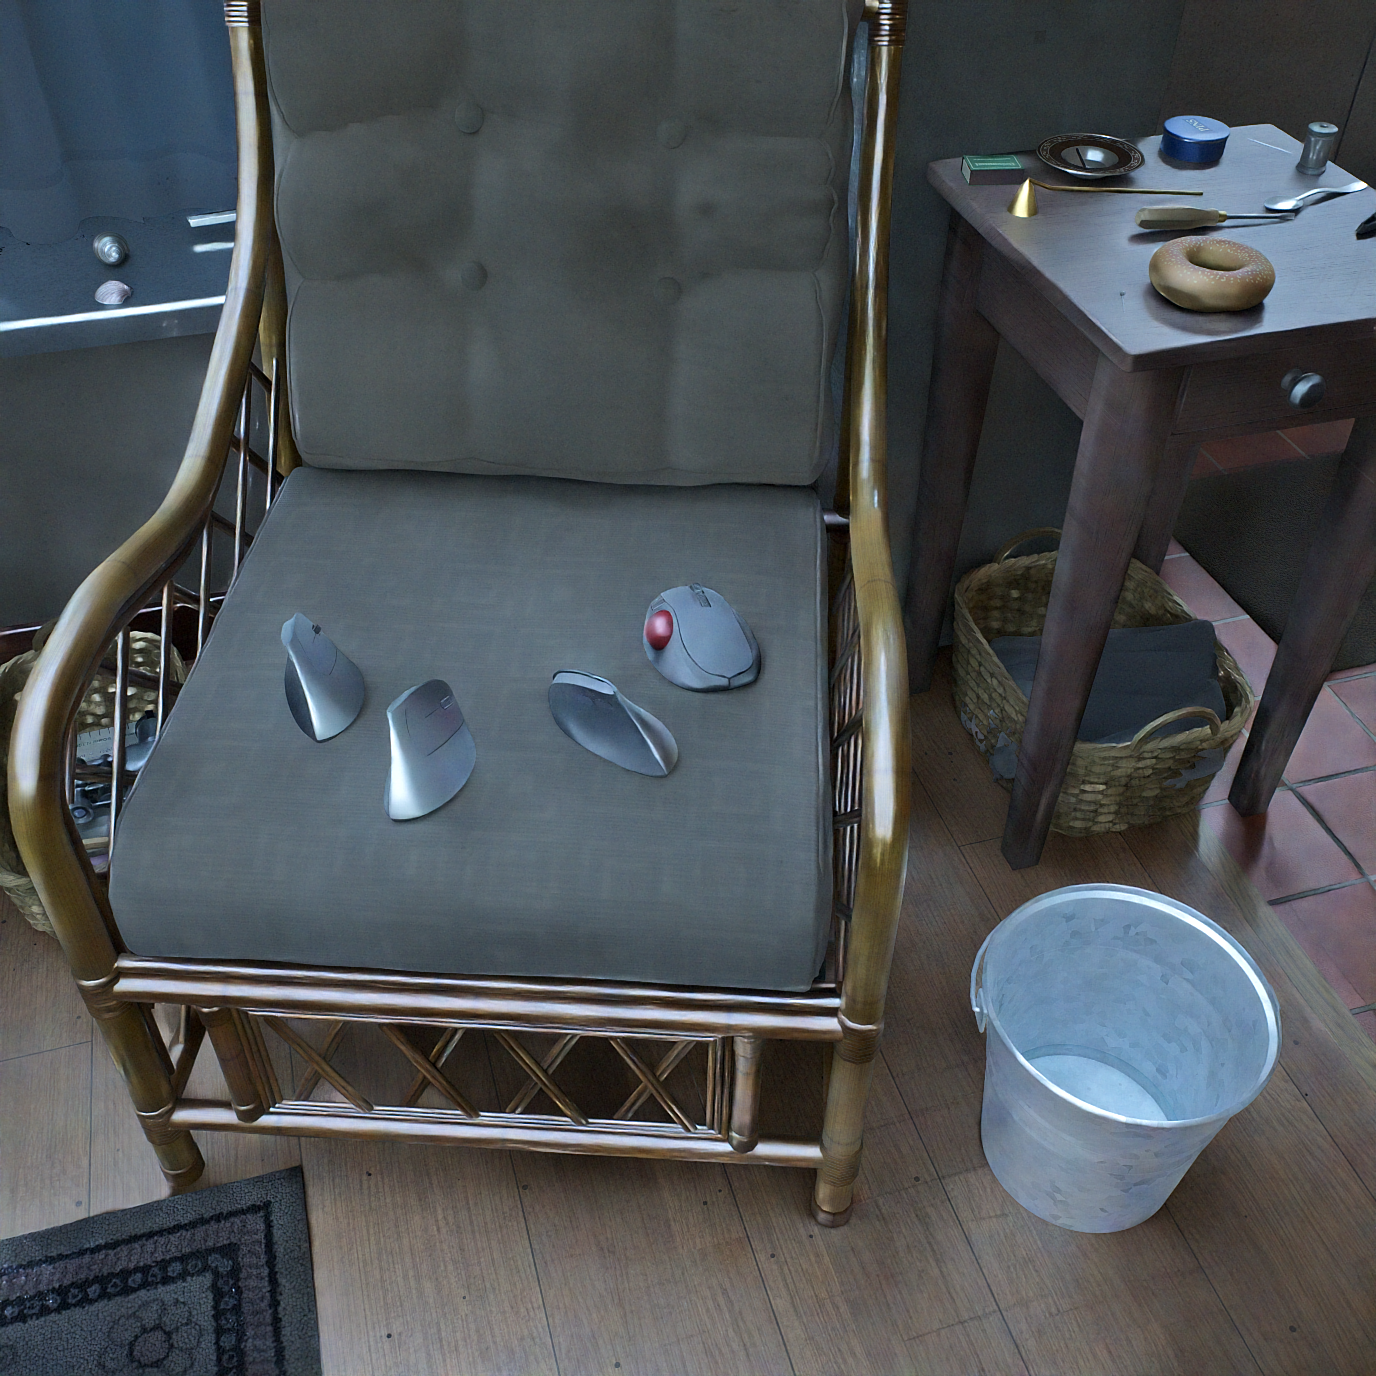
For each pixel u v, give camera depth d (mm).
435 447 1324
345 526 1340
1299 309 1209
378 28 1204
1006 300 1415
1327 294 1230
